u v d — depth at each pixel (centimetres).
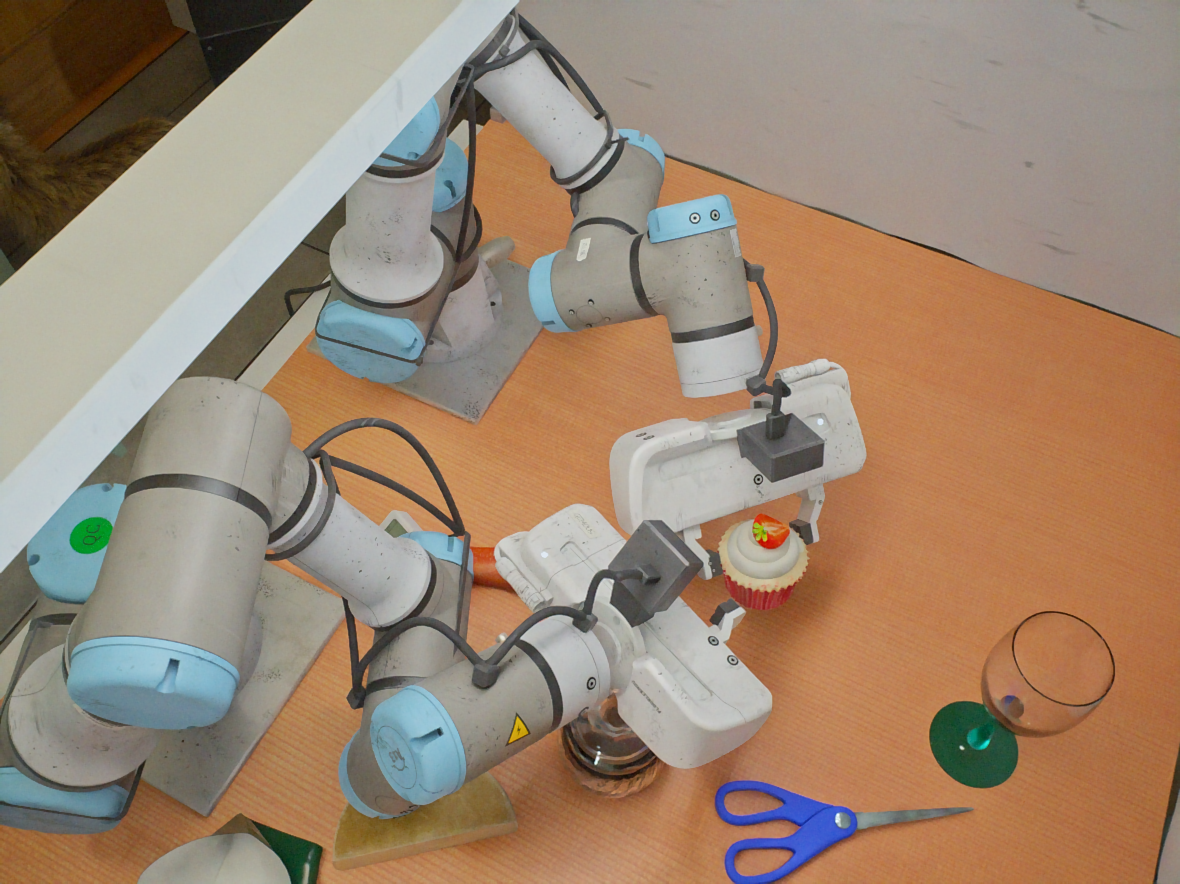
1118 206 102.0
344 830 78.5
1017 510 98.0
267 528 54.8
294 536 59.5
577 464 100.1
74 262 21.2
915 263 115.1
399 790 58.8
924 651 90.1
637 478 74.4
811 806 81.8
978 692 88.2
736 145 118.6
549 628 64.8
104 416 19.9
